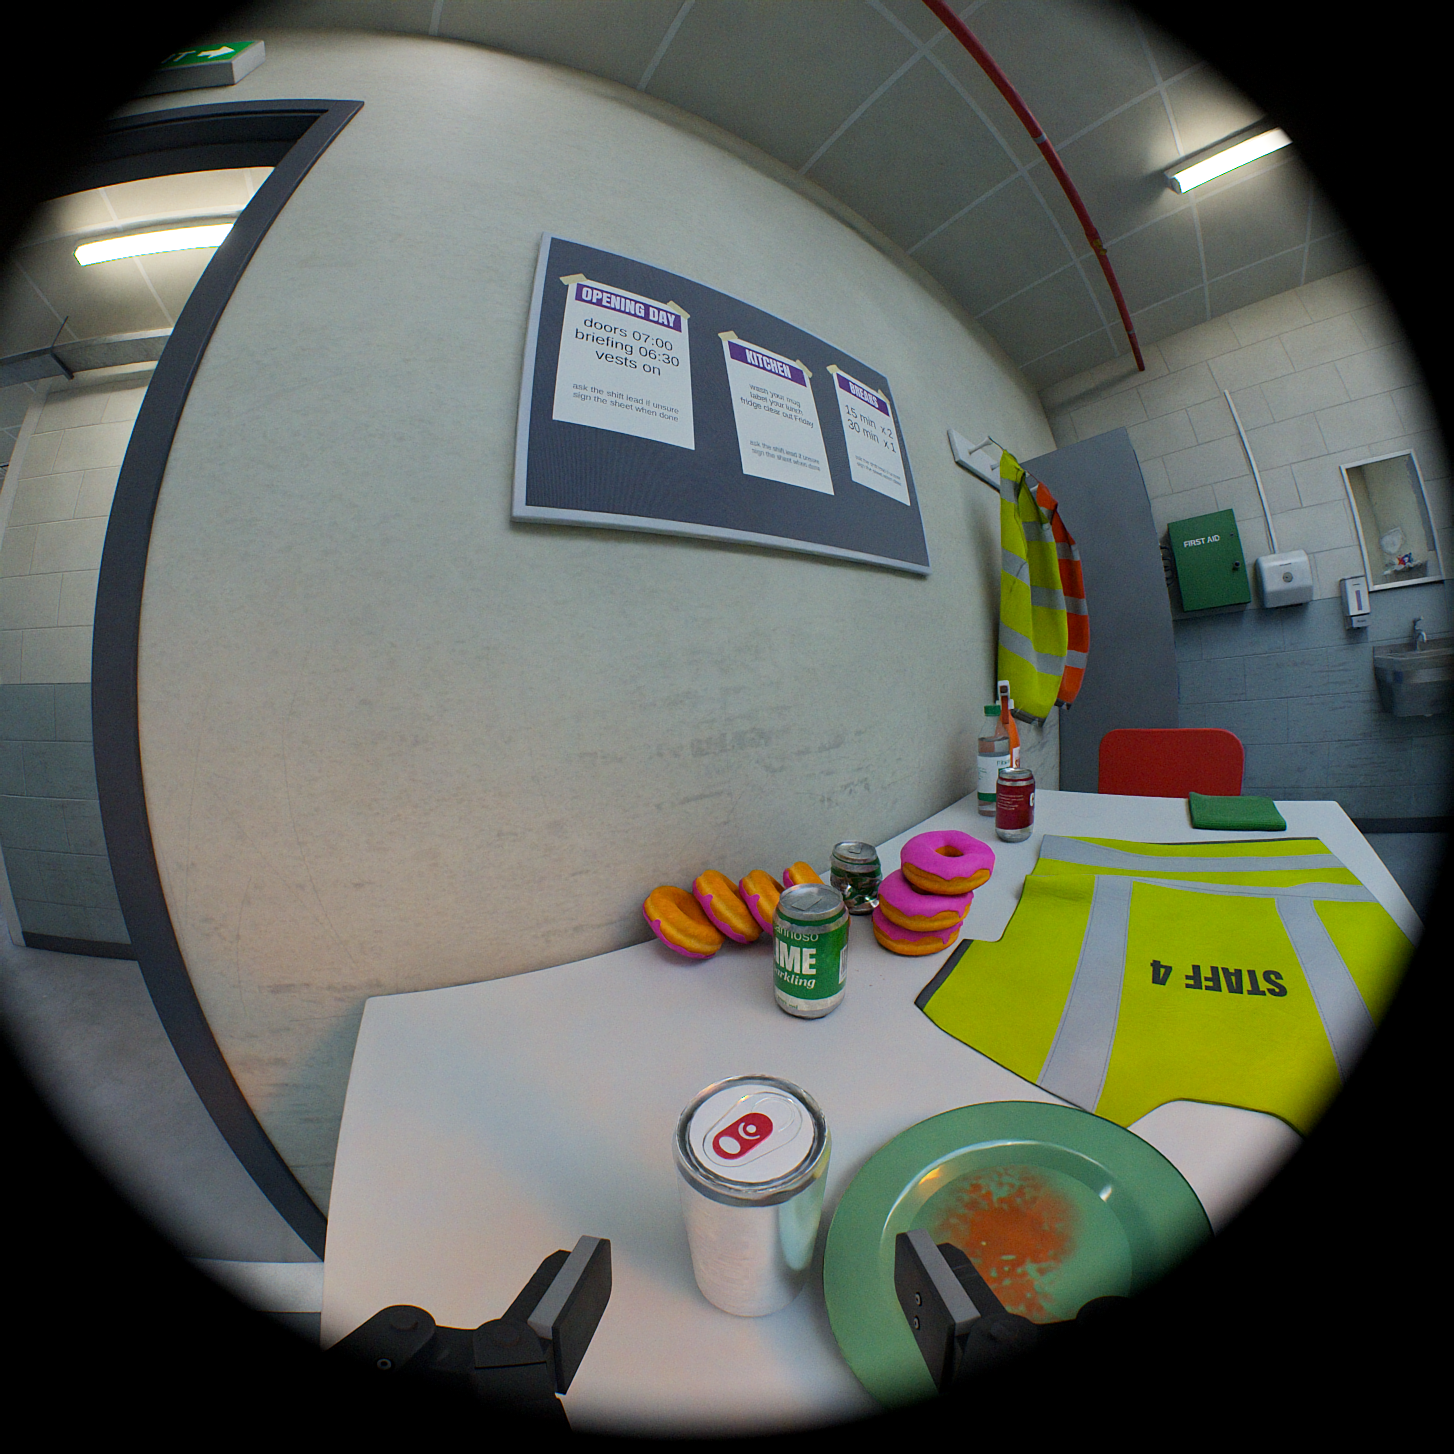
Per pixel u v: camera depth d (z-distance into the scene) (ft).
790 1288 0.209
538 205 1.535
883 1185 0.381
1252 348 2.573
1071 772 3.982
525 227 1.496
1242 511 3.460
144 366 2.626
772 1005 1.027
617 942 1.432
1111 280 3.024
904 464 2.629
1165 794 2.174
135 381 2.578
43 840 1.643
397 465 1.223
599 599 1.551
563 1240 0.331
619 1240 0.342
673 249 1.935
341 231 1.055
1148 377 4.404
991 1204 0.283
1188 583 4.234
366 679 1.139
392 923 1.068
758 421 1.964
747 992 1.103
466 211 1.346
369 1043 0.747
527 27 1.272
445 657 1.271
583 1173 0.487
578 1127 0.608
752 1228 0.217
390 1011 0.902
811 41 1.507
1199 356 3.457
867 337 2.822
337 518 1.117
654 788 1.581
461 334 1.345
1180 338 3.646
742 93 2.107
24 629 1.761
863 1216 0.329
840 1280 0.221
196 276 2.252
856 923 1.415
